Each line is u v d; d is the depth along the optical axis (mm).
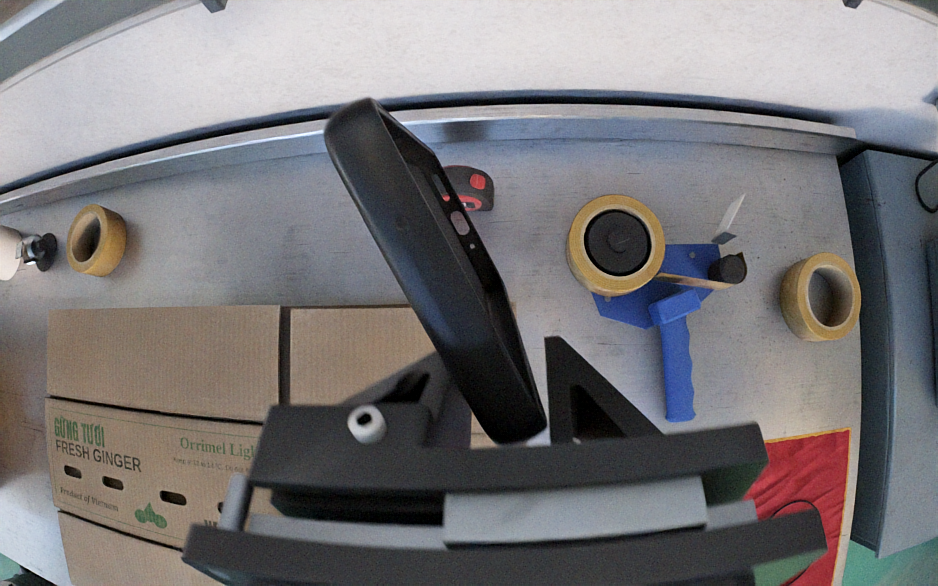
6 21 68
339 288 601
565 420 107
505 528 69
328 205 615
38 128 493
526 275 583
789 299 524
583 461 72
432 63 503
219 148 579
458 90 563
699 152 583
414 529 76
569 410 109
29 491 613
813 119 556
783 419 533
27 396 633
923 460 497
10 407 636
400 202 89
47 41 79
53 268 655
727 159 579
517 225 591
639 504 68
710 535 60
